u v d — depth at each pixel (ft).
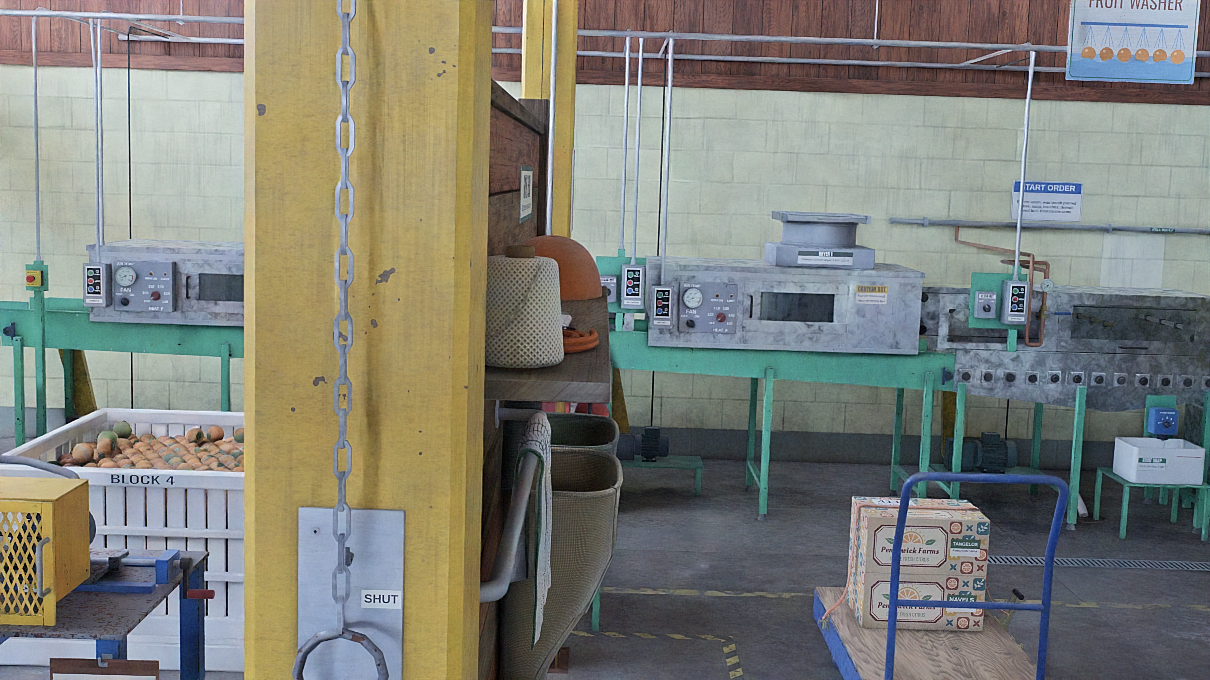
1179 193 28.062
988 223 27.949
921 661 14.394
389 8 3.512
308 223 3.580
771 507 24.623
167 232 28.038
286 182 3.567
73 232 28.027
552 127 15.325
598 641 17.236
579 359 4.858
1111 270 28.251
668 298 22.806
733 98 27.765
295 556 3.693
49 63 27.525
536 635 6.874
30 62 27.520
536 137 11.837
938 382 23.504
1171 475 23.151
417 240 3.588
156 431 19.273
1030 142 27.913
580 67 27.798
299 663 3.563
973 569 15.335
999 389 23.552
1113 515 24.891
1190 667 17.014
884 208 28.064
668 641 17.323
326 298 3.606
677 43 27.749
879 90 27.691
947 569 15.333
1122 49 20.472
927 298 25.324
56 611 9.456
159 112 27.731
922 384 23.507
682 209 28.042
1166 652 17.541
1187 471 23.144
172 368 28.393
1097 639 17.960
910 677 13.914
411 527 3.685
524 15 15.283
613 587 19.519
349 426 3.649
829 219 23.265
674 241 28.124
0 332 24.247
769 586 19.820
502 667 8.774
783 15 27.692
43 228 28.013
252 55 3.534
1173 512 24.478
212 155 27.847
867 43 22.319
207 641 15.725
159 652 15.738
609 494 8.528
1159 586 20.483
